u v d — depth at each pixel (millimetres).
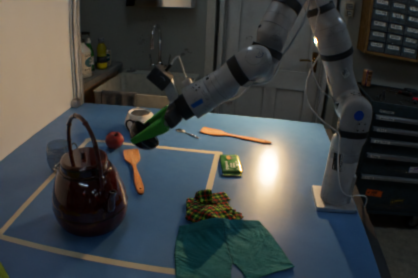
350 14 2161
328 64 878
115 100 2039
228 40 2467
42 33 1341
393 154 2039
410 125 1939
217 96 746
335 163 961
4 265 714
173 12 2356
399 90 2256
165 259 799
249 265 791
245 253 828
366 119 886
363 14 2103
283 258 815
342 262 803
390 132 1953
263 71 717
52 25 1408
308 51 2425
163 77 730
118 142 1268
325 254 831
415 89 2237
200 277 750
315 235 900
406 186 2108
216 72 749
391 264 1980
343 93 934
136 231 885
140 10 2380
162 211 971
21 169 1121
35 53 1315
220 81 737
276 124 1609
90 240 837
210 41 2401
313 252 838
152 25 2415
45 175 1099
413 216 2262
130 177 1126
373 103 1926
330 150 977
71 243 819
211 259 805
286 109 2631
